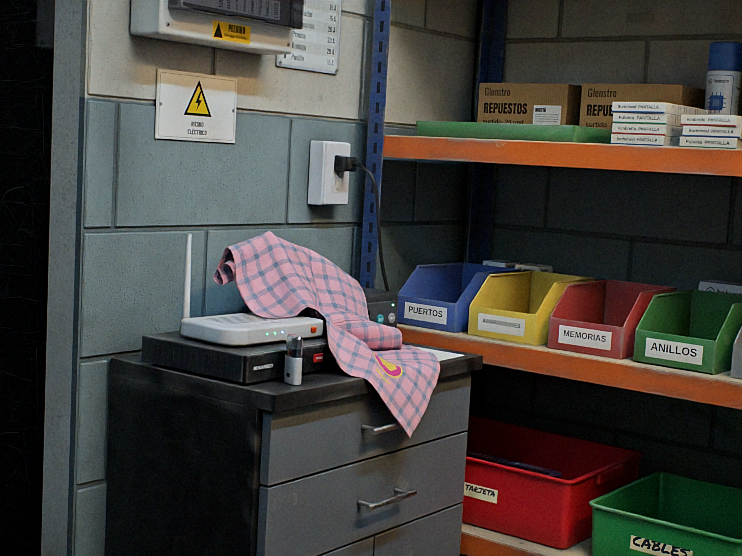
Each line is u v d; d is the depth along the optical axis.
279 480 1.647
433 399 1.941
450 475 2.009
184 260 1.913
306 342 1.780
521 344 2.049
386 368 1.805
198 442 1.697
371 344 1.950
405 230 2.400
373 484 1.830
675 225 2.280
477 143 2.060
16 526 1.882
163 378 1.736
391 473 1.866
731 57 2.085
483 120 2.352
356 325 1.924
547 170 2.449
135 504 1.790
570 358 1.968
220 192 1.963
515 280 2.238
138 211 1.824
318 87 2.134
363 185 2.272
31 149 1.808
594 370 1.941
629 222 2.339
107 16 1.734
